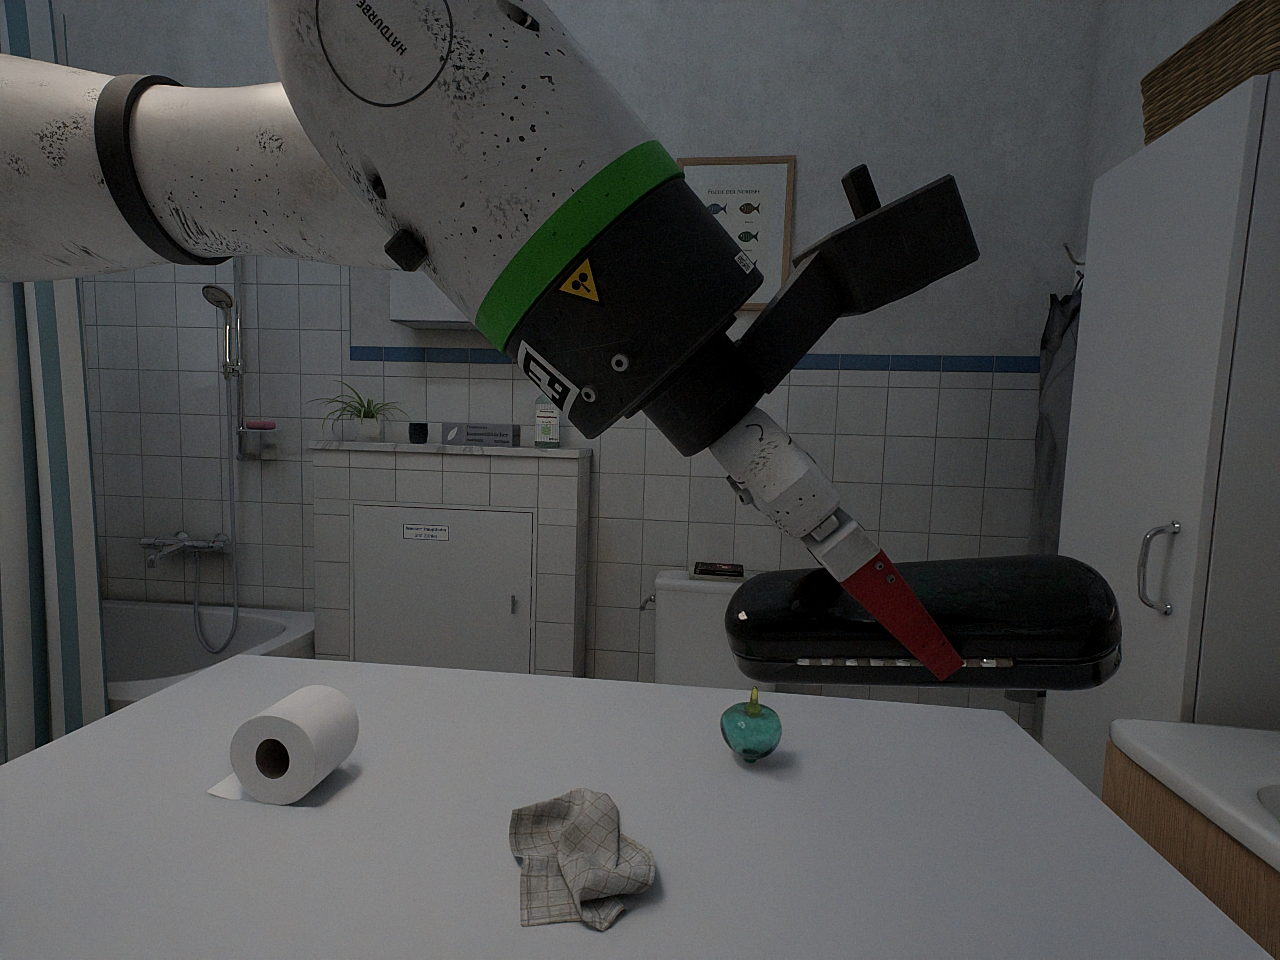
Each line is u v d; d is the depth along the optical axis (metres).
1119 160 1.708
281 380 2.199
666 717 0.937
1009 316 1.919
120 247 0.371
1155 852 0.671
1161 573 1.018
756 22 1.937
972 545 1.976
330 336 2.166
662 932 0.537
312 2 0.202
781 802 0.731
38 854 0.618
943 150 1.905
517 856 0.625
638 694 1.016
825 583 0.308
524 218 0.213
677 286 0.221
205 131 0.338
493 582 1.943
